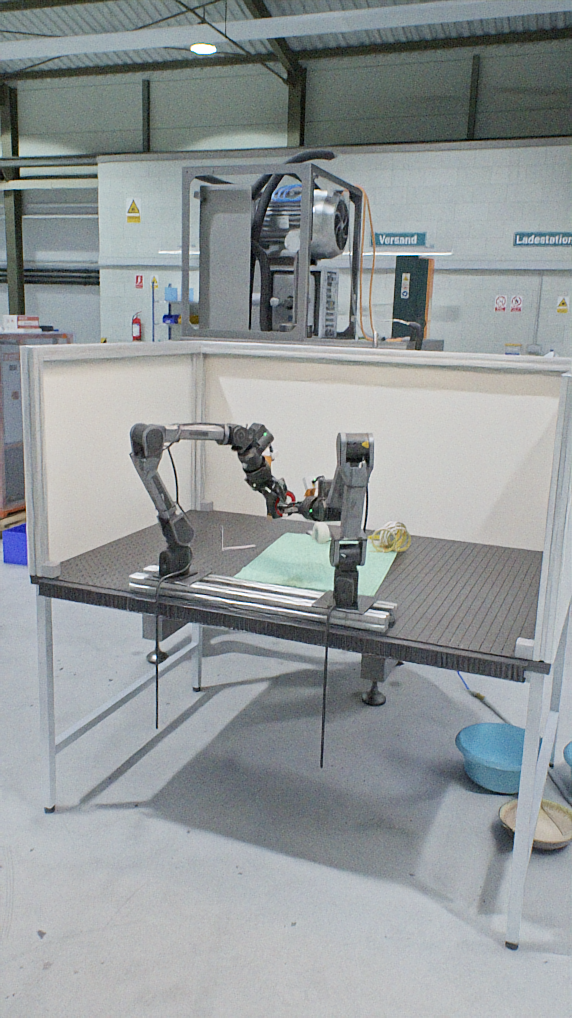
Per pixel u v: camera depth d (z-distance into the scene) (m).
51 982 1.991
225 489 3.331
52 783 2.629
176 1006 1.933
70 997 1.949
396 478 3.061
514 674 1.959
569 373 1.878
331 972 2.045
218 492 3.346
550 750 2.692
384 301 13.564
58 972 2.021
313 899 2.295
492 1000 1.980
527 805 2.050
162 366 3.040
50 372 2.463
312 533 2.947
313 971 2.047
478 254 12.923
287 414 3.173
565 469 1.859
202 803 2.723
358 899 2.302
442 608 2.301
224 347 3.184
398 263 5.931
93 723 2.805
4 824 2.584
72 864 2.408
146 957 2.074
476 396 2.900
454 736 3.215
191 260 14.539
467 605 2.332
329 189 3.630
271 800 2.752
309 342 3.493
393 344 3.371
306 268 3.450
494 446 2.909
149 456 2.194
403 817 2.684
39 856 2.439
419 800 2.781
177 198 14.477
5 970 2.023
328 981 2.018
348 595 2.130
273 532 3.047
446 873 2.422
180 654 3.345
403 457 3.037
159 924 2.185
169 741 3.107
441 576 2.589
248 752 3.047
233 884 2.345
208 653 3.919
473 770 2.846
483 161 12.650
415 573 2.611
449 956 2.110
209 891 2.314
